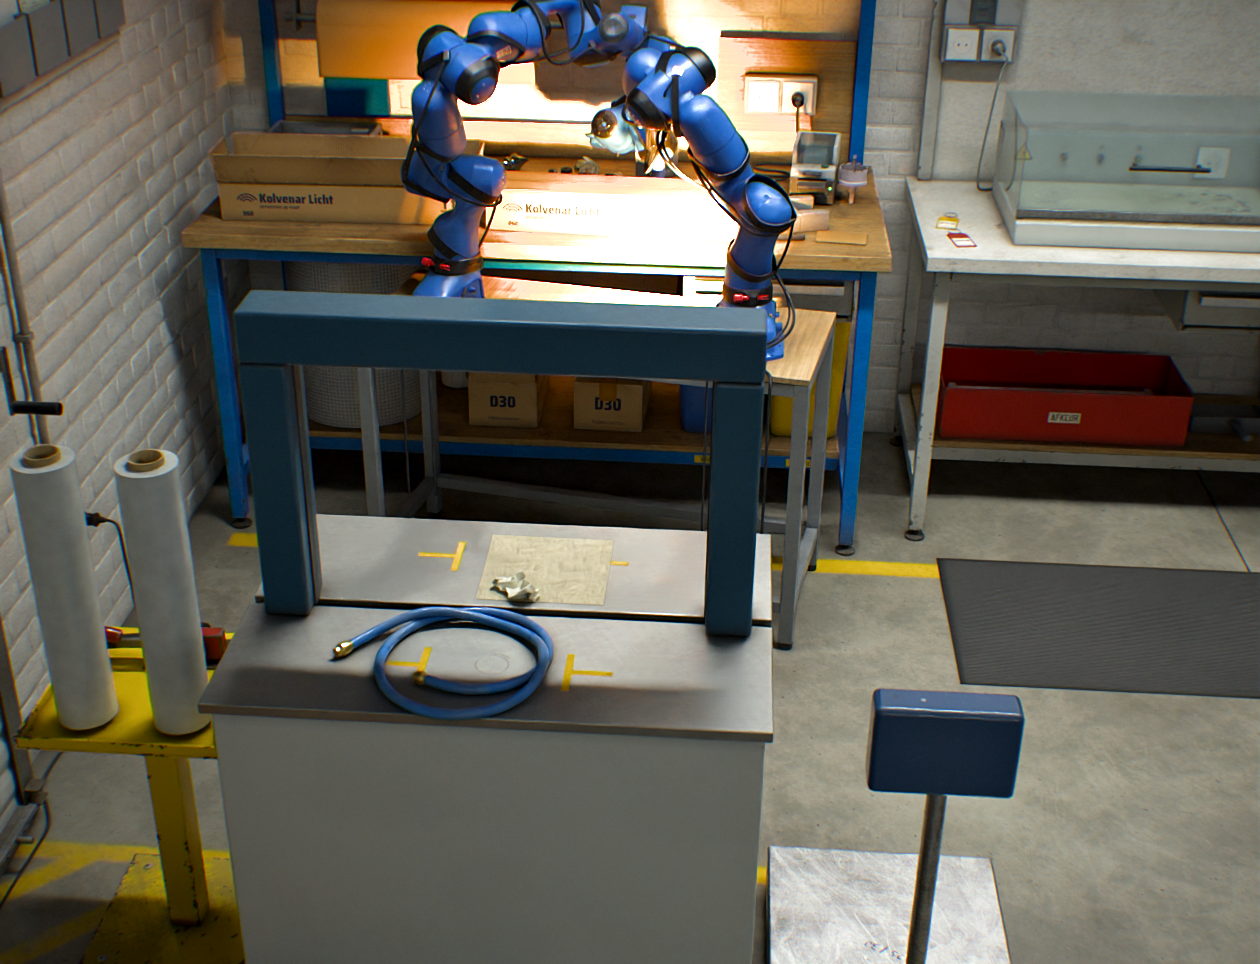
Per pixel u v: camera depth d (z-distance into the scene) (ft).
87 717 8.994
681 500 15.395
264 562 8.493
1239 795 11.535
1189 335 16.046
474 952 8.670
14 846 10.743
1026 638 13.302
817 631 13.383
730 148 11.720
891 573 14.232
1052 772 11.745
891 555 14.513
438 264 12.860
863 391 13.751
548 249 13.212
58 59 11.340
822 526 14.975
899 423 15.879
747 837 8.170
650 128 11.754
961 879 10.331
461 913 8.545
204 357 15.156
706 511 14.279
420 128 12.043
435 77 11.852
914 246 15.501
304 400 8.342
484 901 8.495
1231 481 15.883
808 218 13.533
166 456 8.452
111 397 12.881
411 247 13.287
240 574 14.085
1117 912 10.454
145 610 8.625
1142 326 16.033
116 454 13.031
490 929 8.584
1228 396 16.099
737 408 7.884
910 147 15.367
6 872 10.665
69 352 12.012
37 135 11.318
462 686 8.000
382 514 13.587
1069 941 10.215
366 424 13.150
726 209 12.069
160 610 8.607
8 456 11.093
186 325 14.616
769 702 7.998
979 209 14.499
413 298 8.022
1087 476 15.941
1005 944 9.819
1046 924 10.348
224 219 13.665
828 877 10.333
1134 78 14.713
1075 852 10.969
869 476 15.885
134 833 11.027
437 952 8.689
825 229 13.618
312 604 8.687
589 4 12.533
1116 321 16.026
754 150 15.271
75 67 11.904
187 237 13.384
